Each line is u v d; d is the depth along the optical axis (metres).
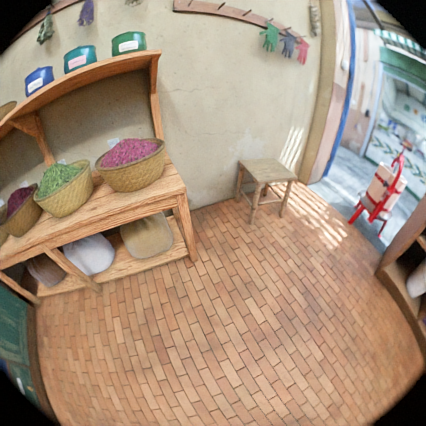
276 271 0.809
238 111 0.824
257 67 0.655
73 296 0.626
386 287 0.563
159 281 0.774
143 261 0.808
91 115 0.501
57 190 0.328
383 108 1.906
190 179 1.008
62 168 0.383
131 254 0.791
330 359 0.390
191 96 0.666
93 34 0.225
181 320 0.624
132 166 0.413
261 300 0.692
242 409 0.285
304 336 0.521
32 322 0.357
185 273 0.815
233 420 0.239
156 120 0.645
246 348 0.521
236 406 0.301
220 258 0.886
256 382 0.391
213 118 0.799
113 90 0.480
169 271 0.828
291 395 0.304
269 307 0.666
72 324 0.494
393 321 0.374
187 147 0.855
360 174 1.816
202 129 0.818
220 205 1.232
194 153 0.899
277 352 0.487
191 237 0.707
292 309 0.643
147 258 0.823
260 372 0.425
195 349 0.522
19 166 0.373
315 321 0.567
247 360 0.476
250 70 0.659
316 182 1.569
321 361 0.399
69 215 0.415
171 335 0.570
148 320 0.610
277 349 0.499
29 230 0.348
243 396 0.340
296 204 1.236
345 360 0.353
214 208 1.206
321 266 0.799
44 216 0.411
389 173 0.631
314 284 0.728
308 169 1.360
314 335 0.513
